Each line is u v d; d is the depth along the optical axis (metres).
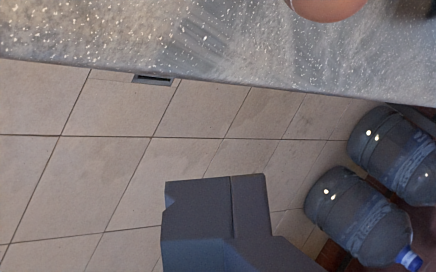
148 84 1.959
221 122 2.299
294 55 0.576
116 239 2.255
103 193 2.084
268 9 0.521
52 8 0.388
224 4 0.485
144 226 2.323
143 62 0.458
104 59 0.434
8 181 1.797
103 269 2.297
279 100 2.467
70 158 1.907
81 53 0.418
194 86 2.101
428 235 3.194
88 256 2.203
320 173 3.008
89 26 0.411
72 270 2.186
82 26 0.407
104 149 1.981
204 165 2.368
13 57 0.390
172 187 0.108
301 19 0.557
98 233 2.176
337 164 3.075
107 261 2.288
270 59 0.554
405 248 2.876
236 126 2.372
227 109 2.282
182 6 0.458
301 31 0.566
